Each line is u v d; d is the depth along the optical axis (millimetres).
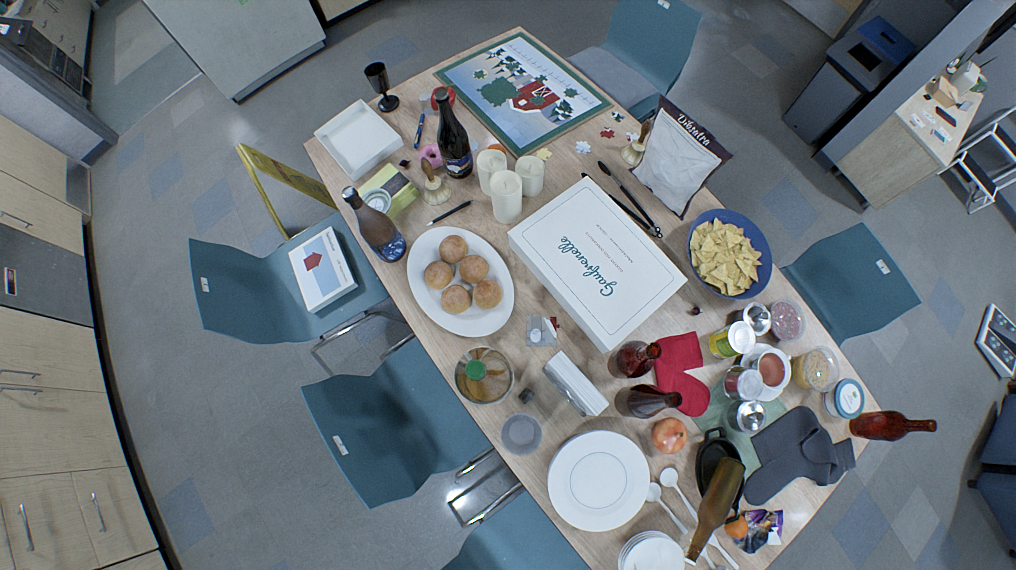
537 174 945
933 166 1289
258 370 1596
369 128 1089
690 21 1113
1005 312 1587
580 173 1022
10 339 1032
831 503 1346
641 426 820
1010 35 1266
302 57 2203
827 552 1274
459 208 984
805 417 780
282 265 1266
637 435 814
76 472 1056
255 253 1784
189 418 1517
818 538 1300
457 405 1122
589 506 736
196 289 881
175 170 1999
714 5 2400
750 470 772
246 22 1726
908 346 1556
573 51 2175
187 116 2157
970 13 822
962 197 1864
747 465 776
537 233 888
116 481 1221
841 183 1874
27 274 1239
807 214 1805
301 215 1843
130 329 1662
